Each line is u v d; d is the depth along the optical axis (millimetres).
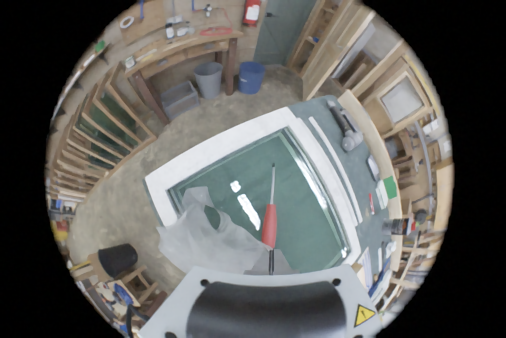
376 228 384
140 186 1022
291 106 424
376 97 829
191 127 1246
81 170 451
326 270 55
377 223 391
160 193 243
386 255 363
